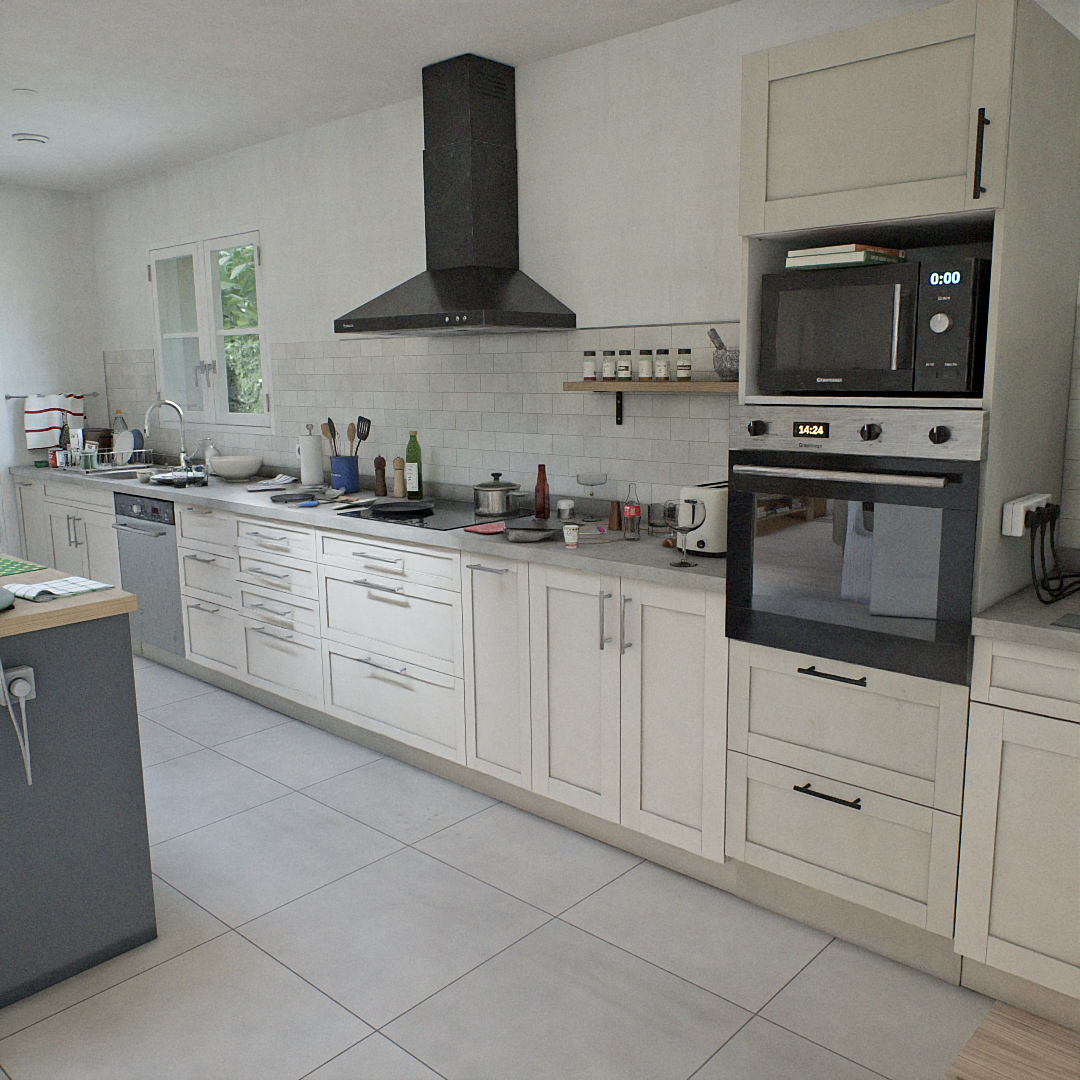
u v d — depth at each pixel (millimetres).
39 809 2269
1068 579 2402
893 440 2123
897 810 2261
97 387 6008
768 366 2352
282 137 4485
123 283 5712
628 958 2413
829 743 2364
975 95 1940
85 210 5844
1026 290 2105
